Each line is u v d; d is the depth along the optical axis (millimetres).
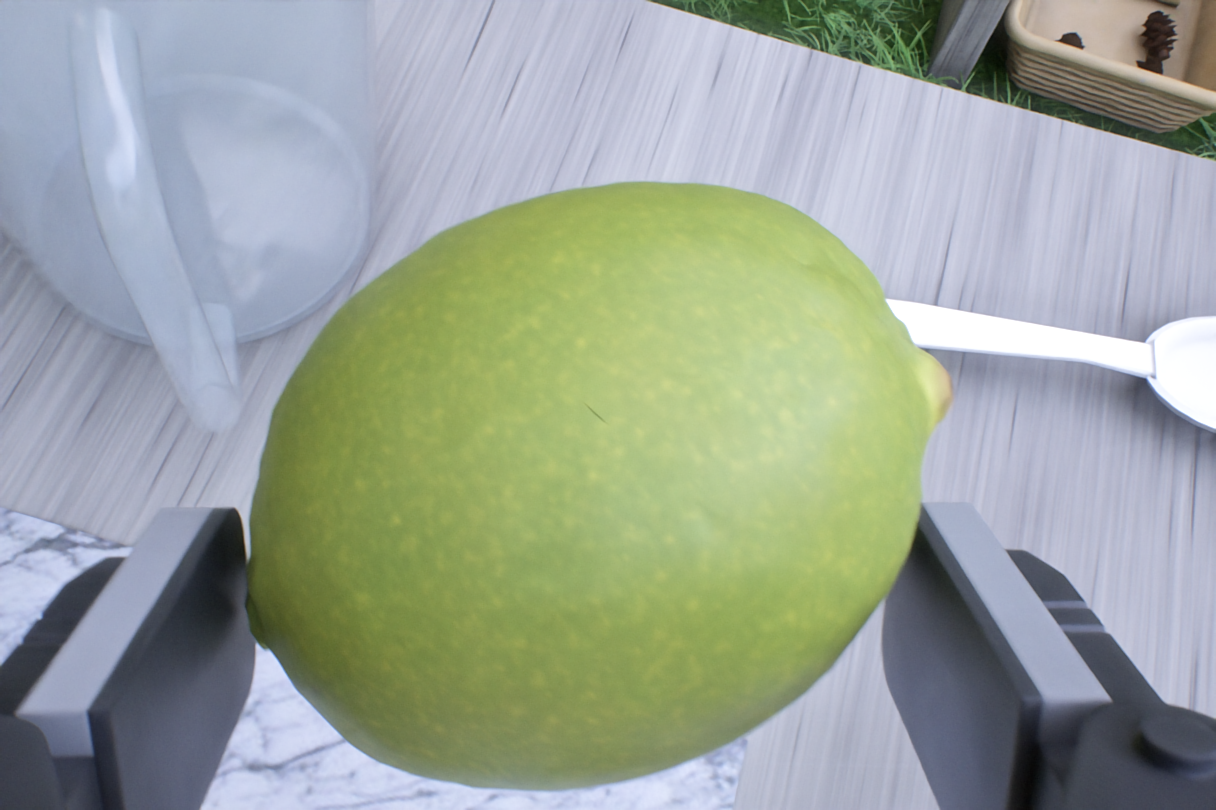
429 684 101
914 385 110
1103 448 351
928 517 121
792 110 396
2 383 324
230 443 323
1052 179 394
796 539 98
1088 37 1481
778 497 96
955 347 349
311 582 104
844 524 100
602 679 98
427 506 97
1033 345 349
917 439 109
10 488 312
